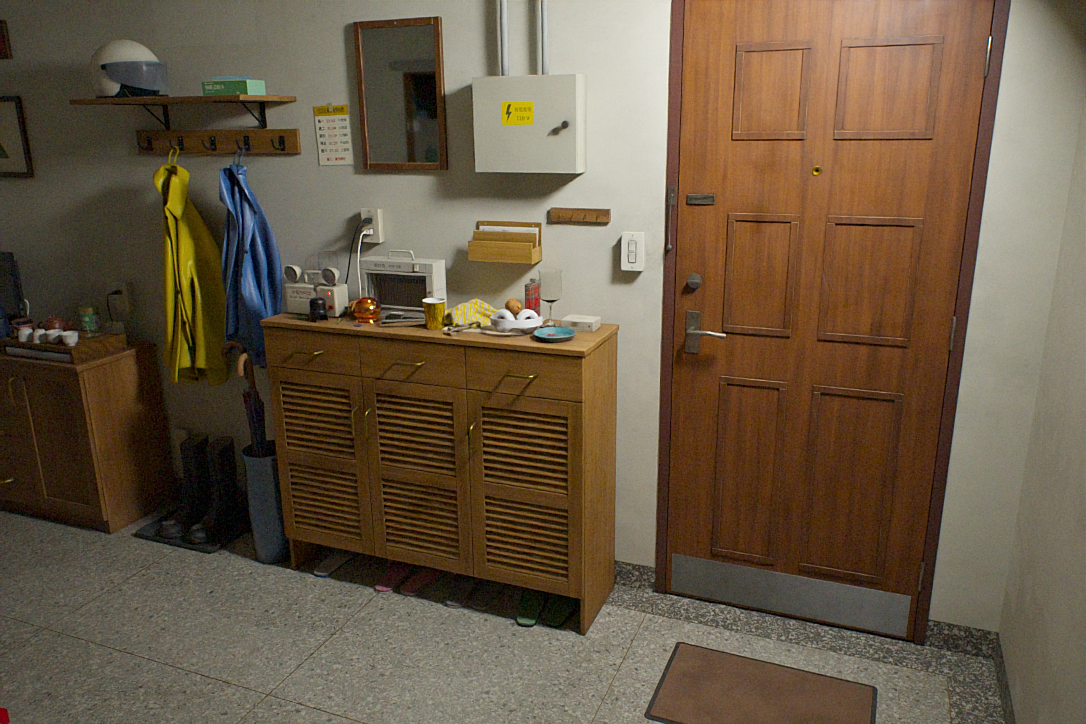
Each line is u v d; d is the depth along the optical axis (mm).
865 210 2454
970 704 2460
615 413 2895
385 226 3089
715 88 2523
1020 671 2248
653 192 2679
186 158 3356
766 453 2763
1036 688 2046
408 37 2845
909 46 2302
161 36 3245
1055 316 2262
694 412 2821
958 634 2680
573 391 2559
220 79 2935
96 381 3408
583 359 2524
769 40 2431
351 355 2842
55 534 3557
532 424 2648
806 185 2497
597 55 2631
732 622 2874
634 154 2670
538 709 2463
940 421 2558
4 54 3554
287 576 3204
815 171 2492
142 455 3661
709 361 2754
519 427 2676
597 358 2646
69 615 2968
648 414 2888
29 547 3451
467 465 2780
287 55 3055
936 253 2413
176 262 3330
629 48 2589
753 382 2711
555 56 2683
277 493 3221
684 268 2704
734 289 2661
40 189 3711
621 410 2923
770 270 2603
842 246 2504
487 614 2940
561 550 2730
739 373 2727
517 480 2732
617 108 2651
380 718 2435
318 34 2984
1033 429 2403
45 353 3396
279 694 2543
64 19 3405
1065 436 2012
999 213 2327
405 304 2930
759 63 2458
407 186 3010
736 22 2452
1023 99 2236
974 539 2585
